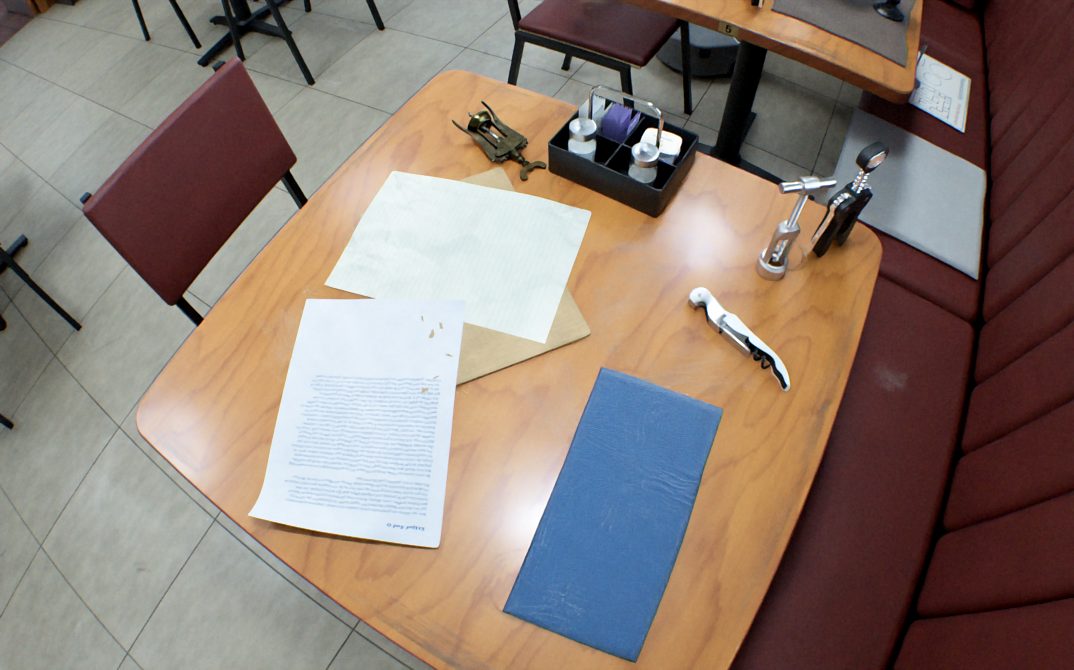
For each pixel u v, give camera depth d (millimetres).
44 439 1441
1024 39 1216
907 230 1131
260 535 598
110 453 1422
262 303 749
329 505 614
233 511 611
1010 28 1342
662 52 2075
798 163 1857
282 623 1211
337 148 1957
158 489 1372
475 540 595
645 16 1542
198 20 2565
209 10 2608
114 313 1660
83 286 1724
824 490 888
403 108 927
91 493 1361
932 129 1315
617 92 724
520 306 726
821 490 889
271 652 1175
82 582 1231
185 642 1174
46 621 1164
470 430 655
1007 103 1240
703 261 756
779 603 805
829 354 683
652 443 637
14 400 1508
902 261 1106
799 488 605
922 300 1061
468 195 818
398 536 592
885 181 1203
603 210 802
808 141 1912
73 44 2678
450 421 659
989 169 1359
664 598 557
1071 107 874
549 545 588
